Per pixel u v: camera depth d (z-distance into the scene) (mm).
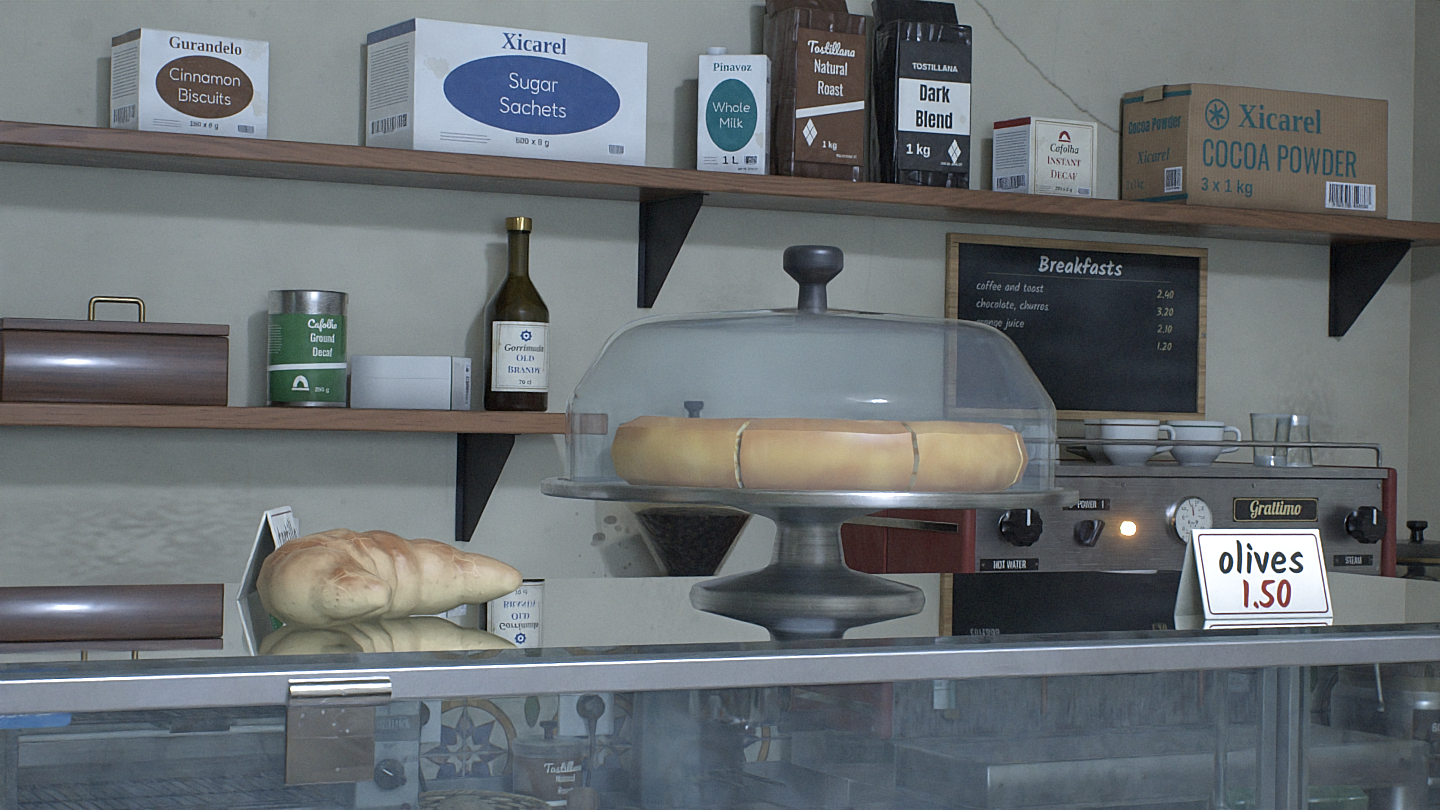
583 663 993
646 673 1006
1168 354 3934
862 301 3686
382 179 3245
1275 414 4051
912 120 3550
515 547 3428
